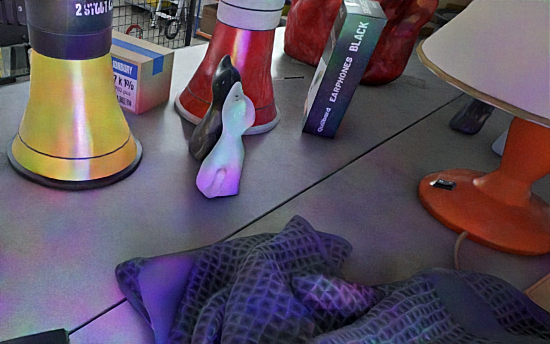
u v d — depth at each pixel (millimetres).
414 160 528
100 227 381
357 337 260
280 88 674
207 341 254
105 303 315
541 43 288
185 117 562
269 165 489
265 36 496
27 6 353
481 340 298
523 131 378
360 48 473
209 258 334
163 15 5525
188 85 576
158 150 493
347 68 491
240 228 397
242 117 363
